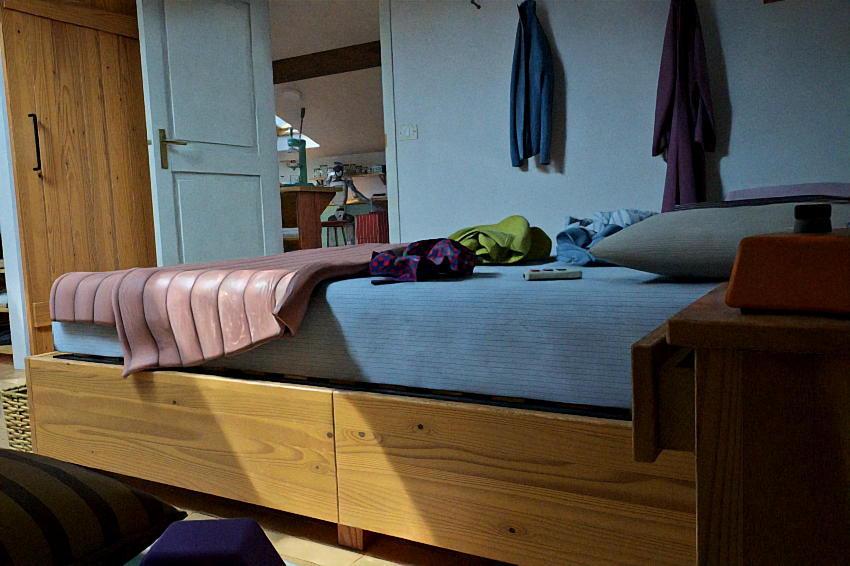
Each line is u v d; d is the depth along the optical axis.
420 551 1.336
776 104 2.949
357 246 2.770
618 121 3.281
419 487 1.226
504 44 3.527
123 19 3.624
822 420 0.517
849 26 2.797
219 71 3.991
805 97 2.894
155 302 1.540
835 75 2.835
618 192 3.313
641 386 0.593
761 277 0.551
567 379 1.104
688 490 0.994
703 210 1.113
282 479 1.391
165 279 1.555
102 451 1.679
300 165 5.672
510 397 1.168
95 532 0.373
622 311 1.053
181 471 1.542
